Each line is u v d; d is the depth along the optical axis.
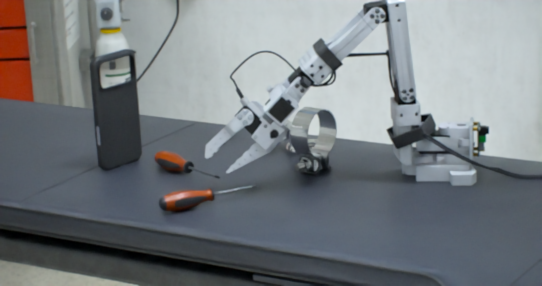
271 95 2.072
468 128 2.080
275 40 4.616
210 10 4.711
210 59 4.760
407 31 2.038
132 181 2.173
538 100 4.220
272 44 4.626
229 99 4.764
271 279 1.910
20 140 2.409
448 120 4.382
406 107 2.066
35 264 2.112
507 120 4.285
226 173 2.190
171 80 4.862
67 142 2.384
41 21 4.209
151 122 2.475
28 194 2.140
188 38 4.783
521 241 1.862
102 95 2.194
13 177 2.218
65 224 2.062
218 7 4.692
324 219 1.974
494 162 2.178
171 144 2.345
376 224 1.946
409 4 4.347
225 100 4.773
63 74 4.272
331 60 2.036
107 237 2.028
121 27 4.909
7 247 2.129
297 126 2.136
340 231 1.926
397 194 2.059
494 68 4.263
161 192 2.117
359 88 4.507
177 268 1.986
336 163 2.210
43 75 4.253
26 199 2.120
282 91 2.048
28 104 2.629
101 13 4.486
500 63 4.249
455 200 2.022
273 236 1.924
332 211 2.004
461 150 2.091
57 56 4.254
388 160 2.210
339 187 2.101
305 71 2.038
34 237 2.125
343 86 4.534
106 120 2.208
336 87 4.548
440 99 4.377
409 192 2.064
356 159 2.223
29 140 2.407
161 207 2.021
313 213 2.000
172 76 4.855
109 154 2.222
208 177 2.175
